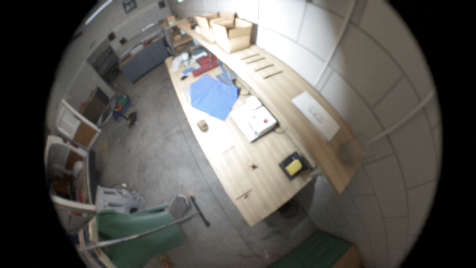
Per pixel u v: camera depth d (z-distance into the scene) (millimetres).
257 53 601
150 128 2068
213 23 529
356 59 242
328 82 424
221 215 1526
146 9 1284
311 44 371
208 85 1189
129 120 2034
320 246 939
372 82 231
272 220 1486
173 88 2456
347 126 428
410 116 111
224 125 1026
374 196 367
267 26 486
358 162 365
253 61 570
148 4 1175
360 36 165
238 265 1208
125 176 1683
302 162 779
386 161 273
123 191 1214
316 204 1107
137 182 1658
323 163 373
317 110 442
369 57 187
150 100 2367
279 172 875
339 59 307
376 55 156
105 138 2026
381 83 196
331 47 303
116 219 411
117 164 1767
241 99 1128
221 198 1619
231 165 902
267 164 900
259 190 831
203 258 1240
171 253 1220
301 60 479
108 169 1707
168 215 1053
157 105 2286
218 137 973
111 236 272
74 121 665
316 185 953
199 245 1330
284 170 851
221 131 993
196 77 1280
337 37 245
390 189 253
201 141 976
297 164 716
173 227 991
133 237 346
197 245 1328
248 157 923
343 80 349
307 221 1442
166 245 698
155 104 2302
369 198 407
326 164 371
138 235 392
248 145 958
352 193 549
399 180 198
